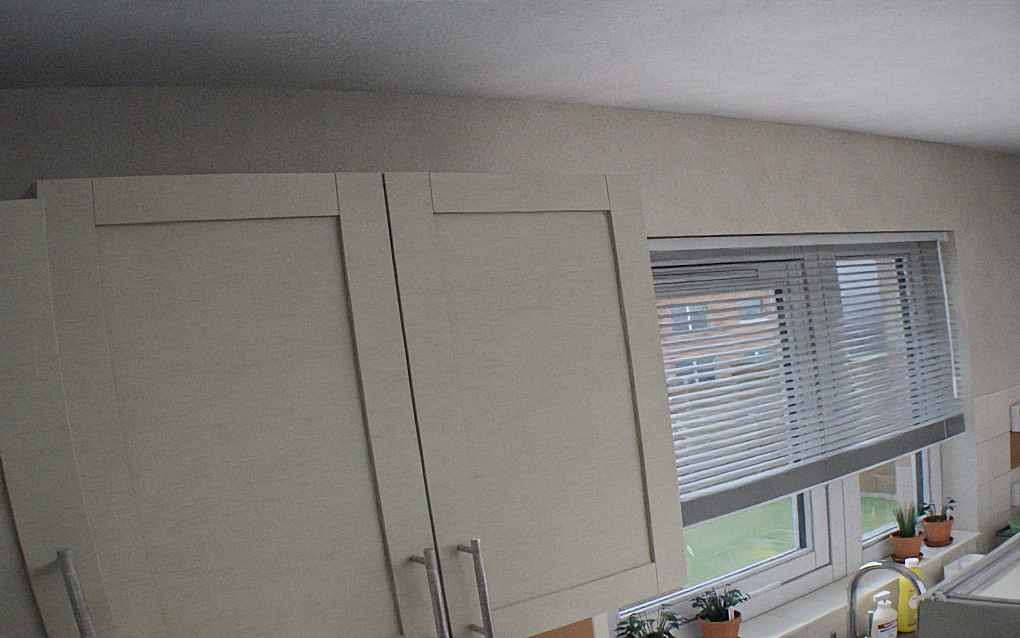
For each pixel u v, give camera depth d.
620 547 1.263
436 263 1.124
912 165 2.335
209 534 0.952
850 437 2.276
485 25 1.160
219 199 0.979
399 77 1.384
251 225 1.006
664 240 1.805
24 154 1.147
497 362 1.172
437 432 1.108
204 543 0.947
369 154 1.446
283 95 1.370
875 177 2.222
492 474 1.156
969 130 2.227
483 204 1.168
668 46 1.328
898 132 2.226
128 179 0.923
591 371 1.255
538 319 1.212
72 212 0.888
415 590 1.074
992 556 1.106
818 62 1.466
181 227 0.961
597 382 1.259
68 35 0.971
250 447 0.987
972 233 2.500
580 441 1.236
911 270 2.502
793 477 1.986
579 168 1.680
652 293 1.316
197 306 0.966
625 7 1.126
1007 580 1.168
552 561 1.198
